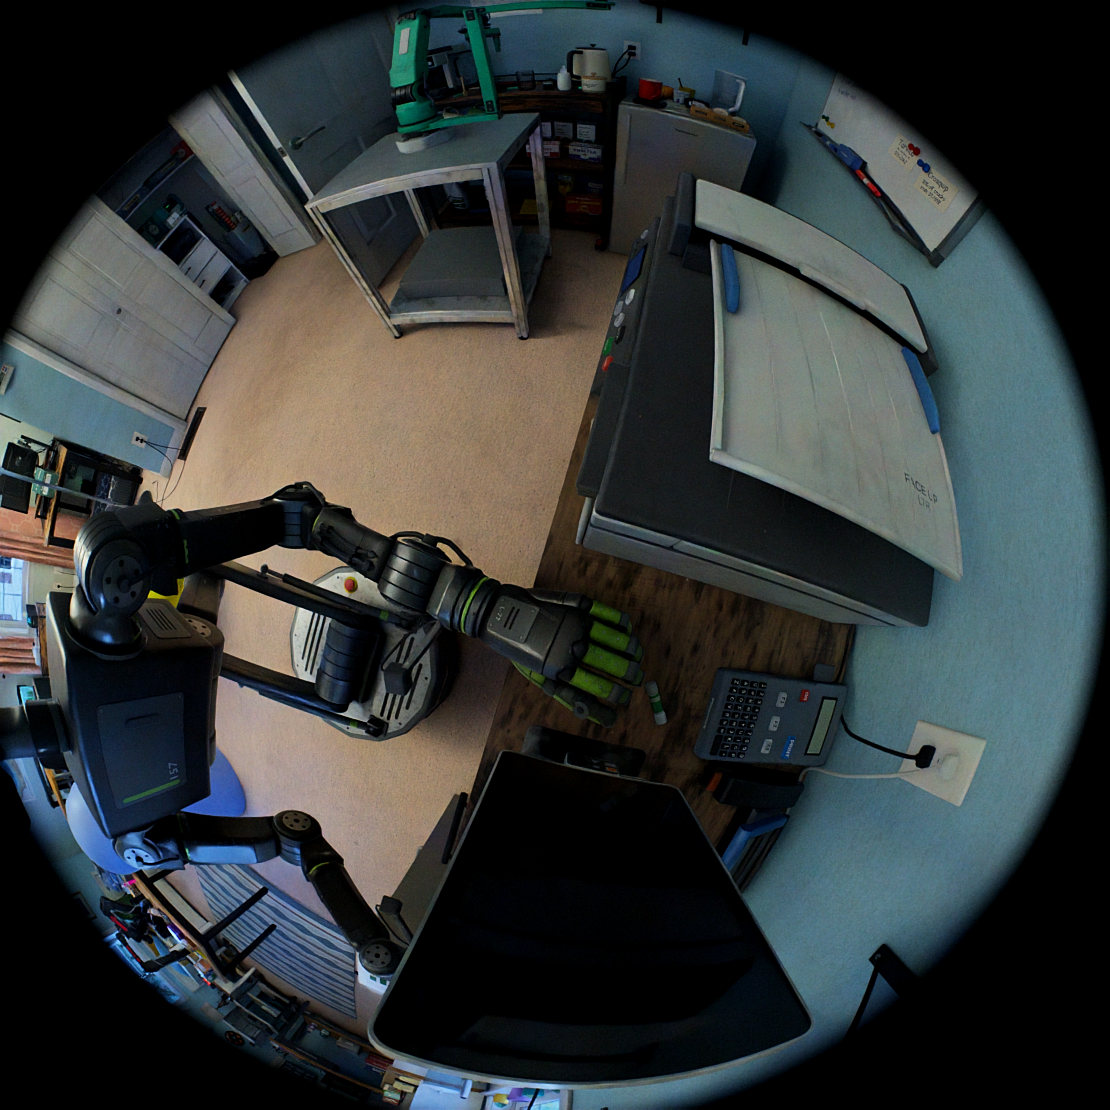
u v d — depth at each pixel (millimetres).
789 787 315
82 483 1394
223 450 1353
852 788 274
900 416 177
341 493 1252
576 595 316
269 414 1340
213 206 888
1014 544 119
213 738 381
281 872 1102
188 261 943
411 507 1221
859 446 170
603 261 1285
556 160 859
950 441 224
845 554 213
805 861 275
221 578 670
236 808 1082
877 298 183
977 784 89
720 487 227
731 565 260
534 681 309
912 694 241
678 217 207
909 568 204
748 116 432
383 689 913
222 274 1278
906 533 154
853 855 204
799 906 225
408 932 259
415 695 905
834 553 214
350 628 825
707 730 361
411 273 1067
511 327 1271
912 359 184
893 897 104
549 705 405
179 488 1372
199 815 297
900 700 258
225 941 984
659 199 863
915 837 133
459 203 1202
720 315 192
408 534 376
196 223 869
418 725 1142
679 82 356
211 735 376
